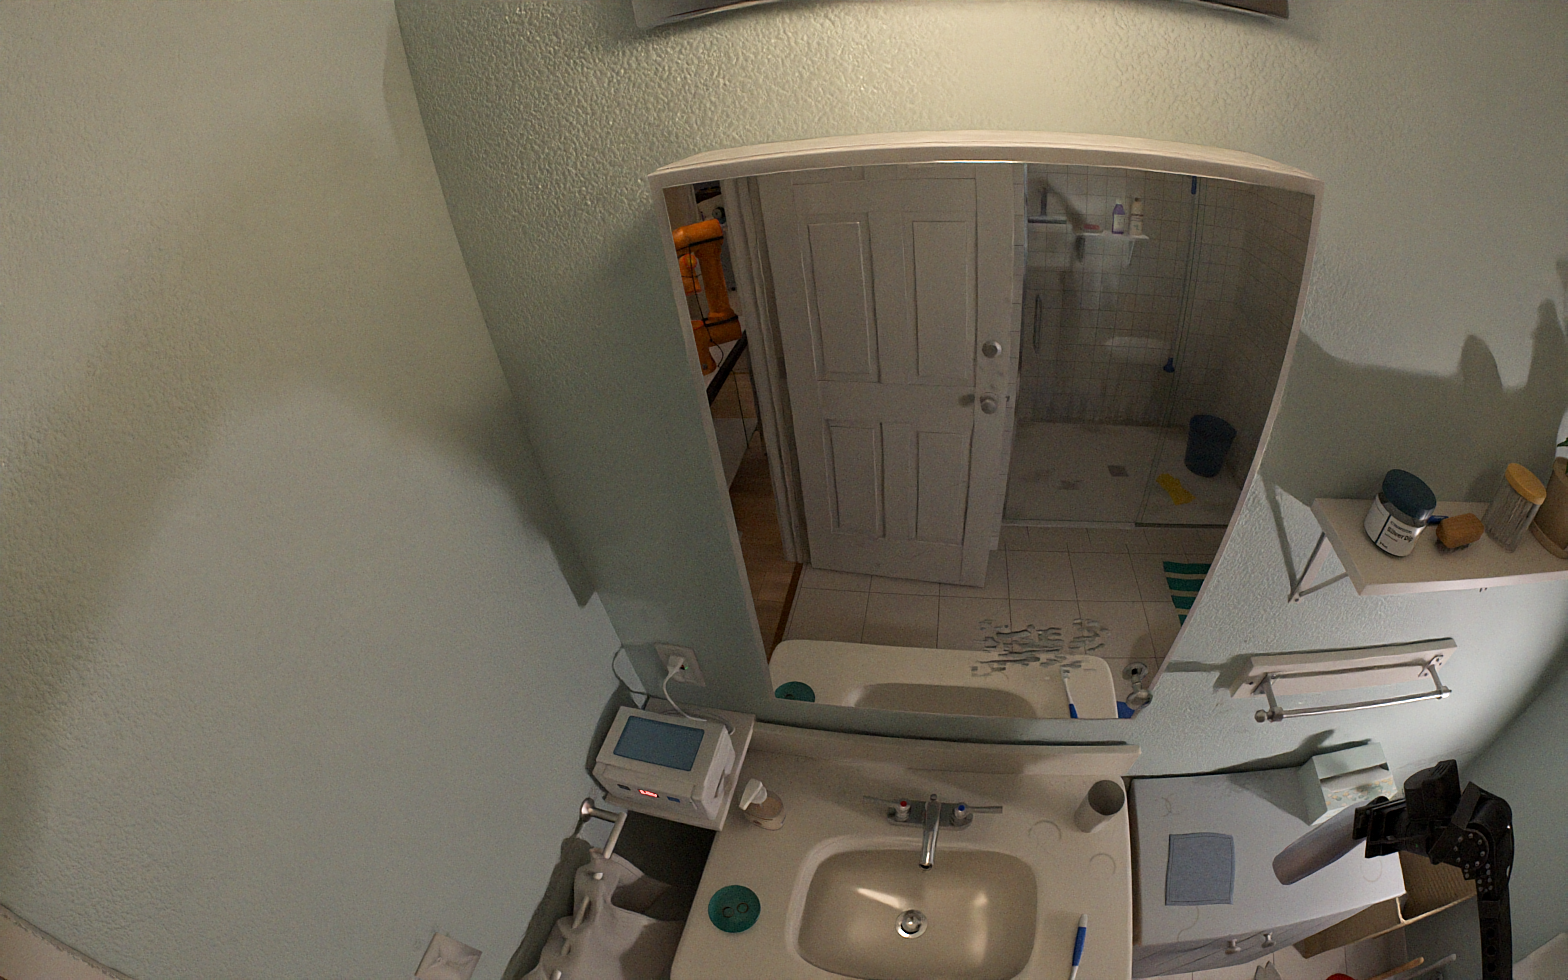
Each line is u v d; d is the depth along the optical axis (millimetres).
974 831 875
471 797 635
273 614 404
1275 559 567
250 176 344
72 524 229
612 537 849
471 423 662
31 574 193
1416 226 293
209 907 273
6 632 167
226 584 360
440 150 540
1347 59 245
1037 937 689
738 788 1032
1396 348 369
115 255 243
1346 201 321
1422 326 341
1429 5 158
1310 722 722
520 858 712
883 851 926
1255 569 585
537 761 775
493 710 693
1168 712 789
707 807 848
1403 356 369
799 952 775
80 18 141
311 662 439
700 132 480
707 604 887
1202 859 732
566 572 865
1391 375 386
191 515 330
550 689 818
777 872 881
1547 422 284
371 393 514
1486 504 384
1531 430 305
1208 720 779
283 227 389
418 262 556
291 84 355
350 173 448
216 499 353
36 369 195
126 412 272
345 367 480
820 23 395
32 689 180
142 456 287
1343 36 234
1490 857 175
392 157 494
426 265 568
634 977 790
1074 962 628
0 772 136
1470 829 214
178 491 319
